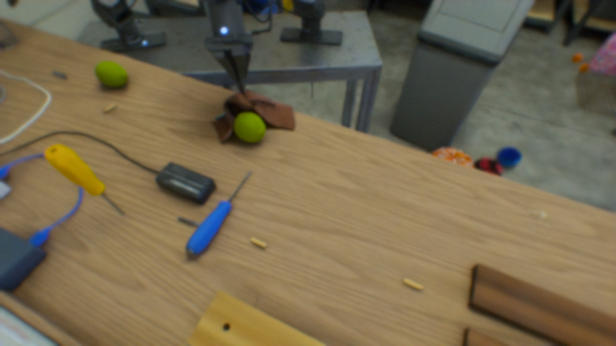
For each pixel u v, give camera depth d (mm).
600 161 1692
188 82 777
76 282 489
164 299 473
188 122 694
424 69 1405
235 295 475
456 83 1360
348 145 651
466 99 1383
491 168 1535
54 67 818
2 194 576
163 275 494
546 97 2000
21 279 484
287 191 585
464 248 517
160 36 971
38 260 499
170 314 460
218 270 498
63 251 519
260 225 544
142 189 590
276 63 901
